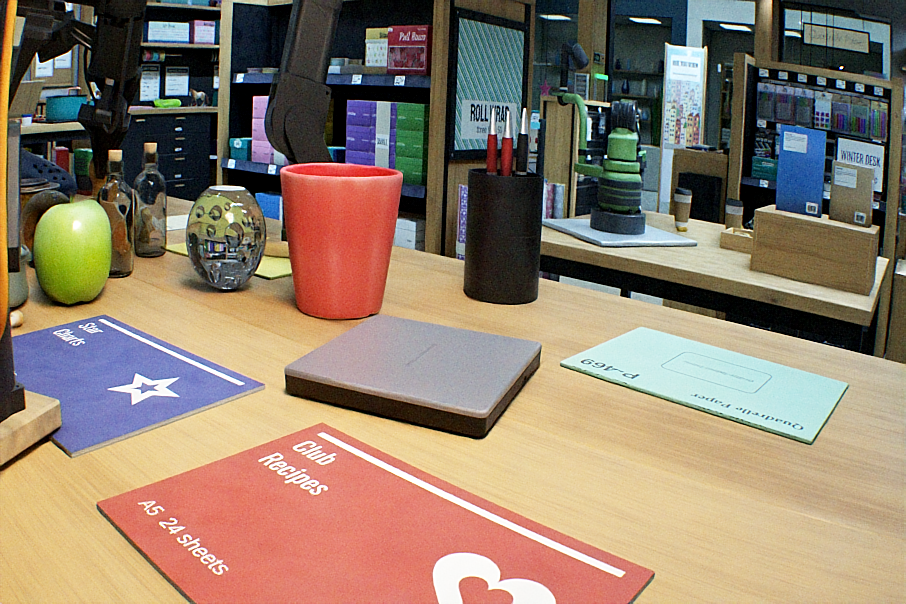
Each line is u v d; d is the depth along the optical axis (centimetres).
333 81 293.6
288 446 40.1
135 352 51.8
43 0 60.9
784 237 188.8
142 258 81.8
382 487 36.6
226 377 48.8
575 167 248.2
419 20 296.3
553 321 67.9
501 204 71.1
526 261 72.4
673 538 33.6
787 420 46.5
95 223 61.6
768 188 406.6
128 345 53.0
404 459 40.4
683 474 39.9
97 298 65.2
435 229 263.3
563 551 32.0
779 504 36.5
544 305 73.1
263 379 49.9
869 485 37.9
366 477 37.5
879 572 29.4
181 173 737.3
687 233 249.5
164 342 54.4
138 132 689.1
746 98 391.2
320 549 31.0
